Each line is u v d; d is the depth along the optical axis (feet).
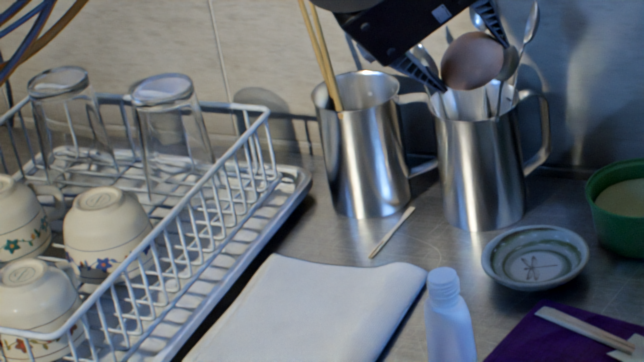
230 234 4.277
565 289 4.049
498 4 4.321
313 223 4.470
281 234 4.431
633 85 4.324
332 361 3.734
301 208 4.555
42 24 2.589
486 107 4.373
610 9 4.209
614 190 4.290
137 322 4.074
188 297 4.162
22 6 2.627
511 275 4.081
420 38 3.211
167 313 3.969
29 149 4.722
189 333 3.939
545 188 4.533
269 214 4.528
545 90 4.435
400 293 4.015
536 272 4.084
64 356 3.807
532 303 4.004
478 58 3.473
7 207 4.167
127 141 5.060
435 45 4.473
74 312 3.816
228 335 3.951
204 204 4.111
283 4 4.572
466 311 3.386
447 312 3.369
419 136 4.686
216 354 3.880
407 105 4.633
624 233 4.096
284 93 4.768
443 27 4.427
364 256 4.283
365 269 4.196
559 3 4.252
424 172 4.685
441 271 3.379
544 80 4.416
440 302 3.368
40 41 2.643
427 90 4.259
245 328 3.971
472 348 3.415
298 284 4.145
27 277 3.773
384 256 4.274
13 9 2.590
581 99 4.410
